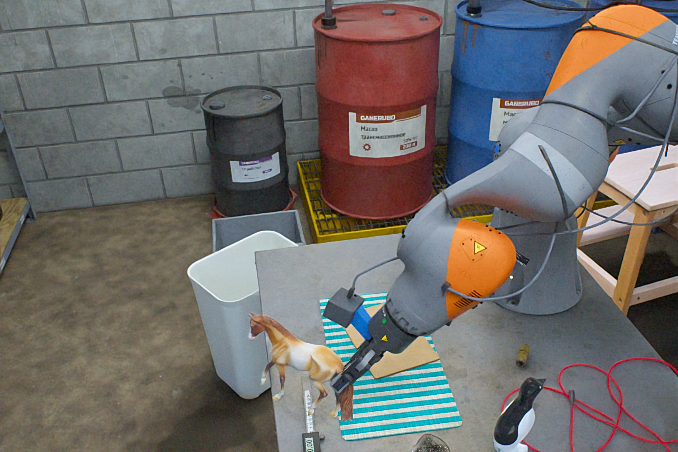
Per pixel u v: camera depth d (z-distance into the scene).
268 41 3.328
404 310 0.987
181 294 2.963
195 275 2.314
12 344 2.716
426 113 2.953
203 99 3.104
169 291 2.984
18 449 2.258
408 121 2.900
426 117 2.965
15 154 3.354
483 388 1.282
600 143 0.914
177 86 3.370
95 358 2.628
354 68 2.761
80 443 2.271
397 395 1.272
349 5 3.305
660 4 3.028
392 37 2.668
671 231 2.755
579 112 0.908
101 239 3.375
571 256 1.441
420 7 3.056
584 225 2.548
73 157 3.477
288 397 1.280
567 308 1.467
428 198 3.260
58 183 3.542
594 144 0.909
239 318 2.167
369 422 1.218
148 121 3.444
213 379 2.508
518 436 1.106
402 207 3.131
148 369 2.566
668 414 1.212
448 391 1.276
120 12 3.133
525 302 1.455
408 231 0.969
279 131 3.099
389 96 2.808
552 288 1.441
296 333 1.436
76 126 3.391
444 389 1.281
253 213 3.213
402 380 1.305
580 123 0.906
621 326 1.419
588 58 0.912
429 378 1.307
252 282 2.524
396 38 2.669
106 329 2.776
